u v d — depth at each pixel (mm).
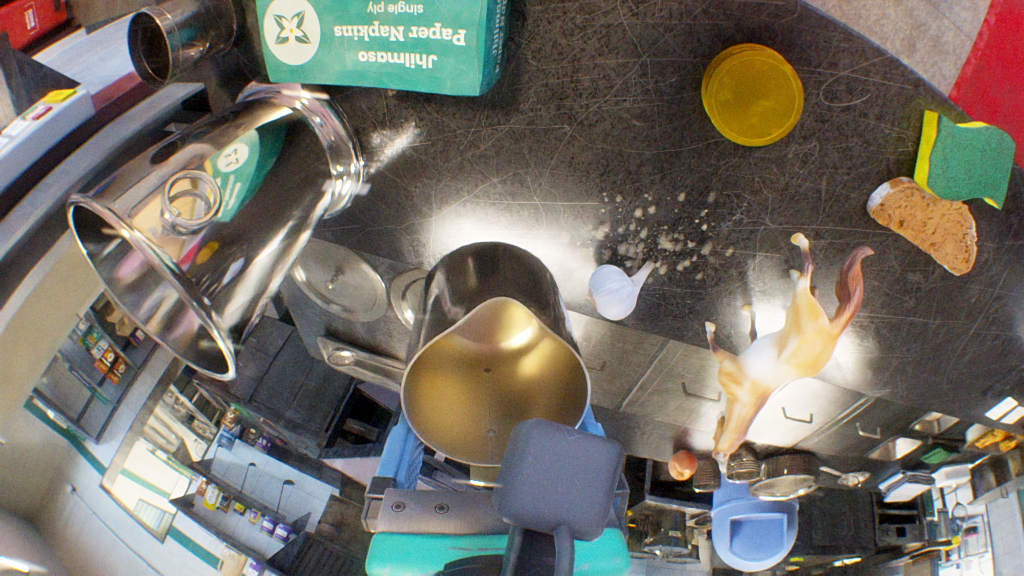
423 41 236
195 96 361
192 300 202
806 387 708
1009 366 342
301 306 938
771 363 304
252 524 2102
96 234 228
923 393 439
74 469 1881
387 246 479
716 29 235
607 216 379
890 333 382
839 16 812
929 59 756
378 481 135
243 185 253
